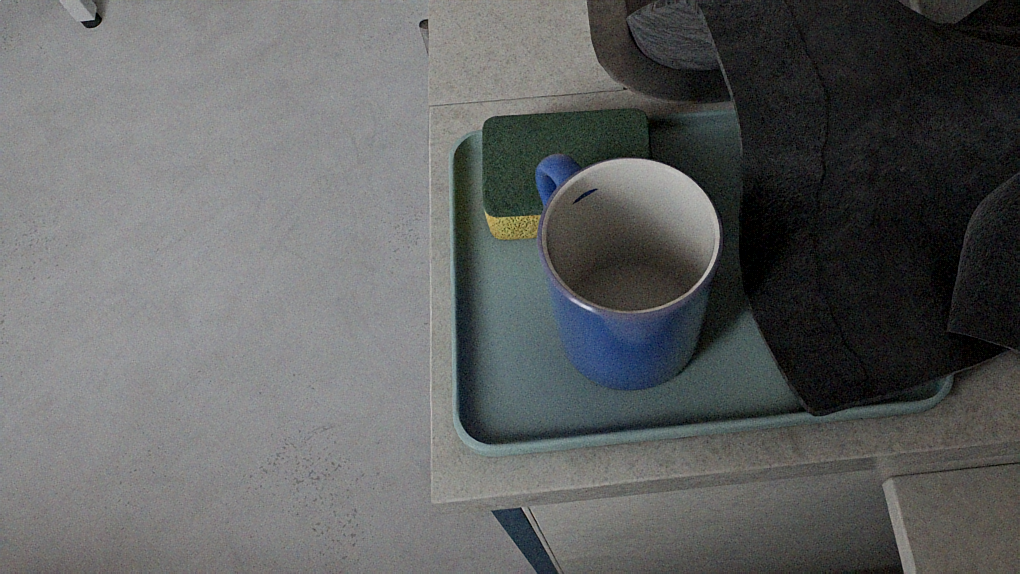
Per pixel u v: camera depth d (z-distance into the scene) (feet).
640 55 1.668
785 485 1.513
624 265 1.415
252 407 4.441
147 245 4.874
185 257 4.841
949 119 1.243
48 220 4.944
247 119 5.286
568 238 1.243
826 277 1.365
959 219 1.456
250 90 5.390
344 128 5.261
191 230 4.921
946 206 1.437
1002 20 1.839
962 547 1.481
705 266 1.213
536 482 1.293
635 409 1.326
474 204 1.494
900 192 1.355
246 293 4.740
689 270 1.320
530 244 1.459
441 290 1.439
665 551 2.110
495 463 1.306
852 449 1.321
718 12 1.193
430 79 1.646
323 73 5.457
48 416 4.409
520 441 1.270
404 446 4.354
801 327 1.371
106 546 4.116
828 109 1.138
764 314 1.360
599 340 1.141
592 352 1.199
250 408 4.438
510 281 1.426
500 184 1.387
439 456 1.310
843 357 1.353
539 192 1.306
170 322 4.656
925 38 1.186
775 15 1.188
